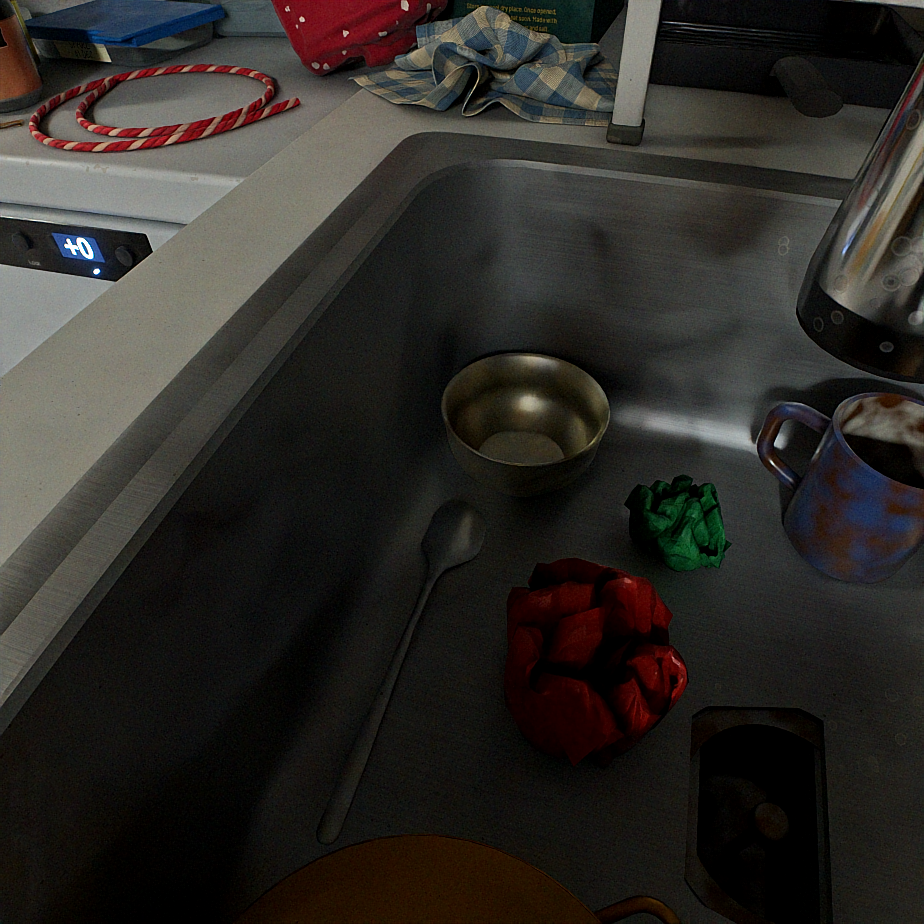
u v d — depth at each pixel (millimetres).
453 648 358
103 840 187
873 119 430
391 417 372
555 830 294
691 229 365
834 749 318
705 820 360
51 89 571
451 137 388
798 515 391
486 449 463
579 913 211
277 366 239
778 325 391
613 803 302
